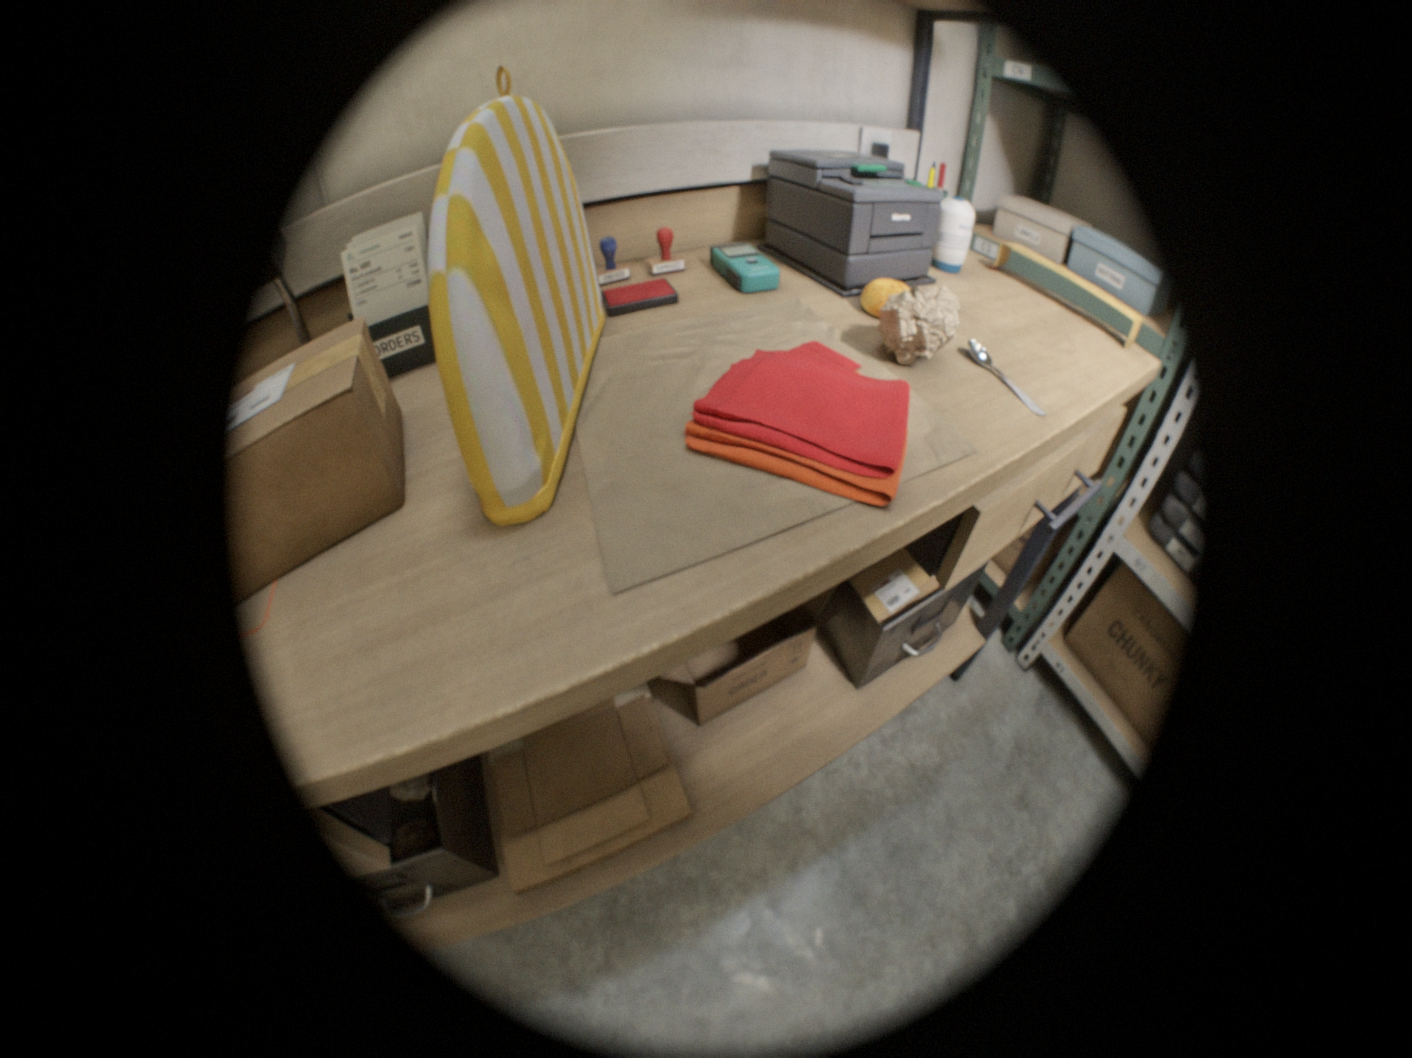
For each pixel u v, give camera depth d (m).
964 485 0.319
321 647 0.223
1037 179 1.022
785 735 0.854
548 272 0.318
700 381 0.423
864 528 0.291
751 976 0.691
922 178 0.895
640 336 0.497
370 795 0.294
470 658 0.228
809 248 0.623
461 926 0.583
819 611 0.845
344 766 0.177
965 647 0.965
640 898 0.801
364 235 0.450
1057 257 0.814
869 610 0.797
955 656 0.951
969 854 0.813
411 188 0.478
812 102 0.701
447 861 0.539
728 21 0.567
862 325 0.516
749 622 0.267
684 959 0.717
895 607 0.932
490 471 0.268
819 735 0.851
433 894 0.598
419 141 0.481
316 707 0.196
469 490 0.324
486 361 0.235
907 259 0.598
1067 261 0.835
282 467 0.231
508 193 0.248
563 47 0.501
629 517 0.300
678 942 0.740
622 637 0.239
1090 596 1.104
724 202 0.726
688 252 0.733
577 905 0.782
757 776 0.800
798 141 0.689
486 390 0.240
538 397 0.286
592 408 0.395
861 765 0.988
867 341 0.486
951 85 0.779
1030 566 0.808
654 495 0.315
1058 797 0.858
